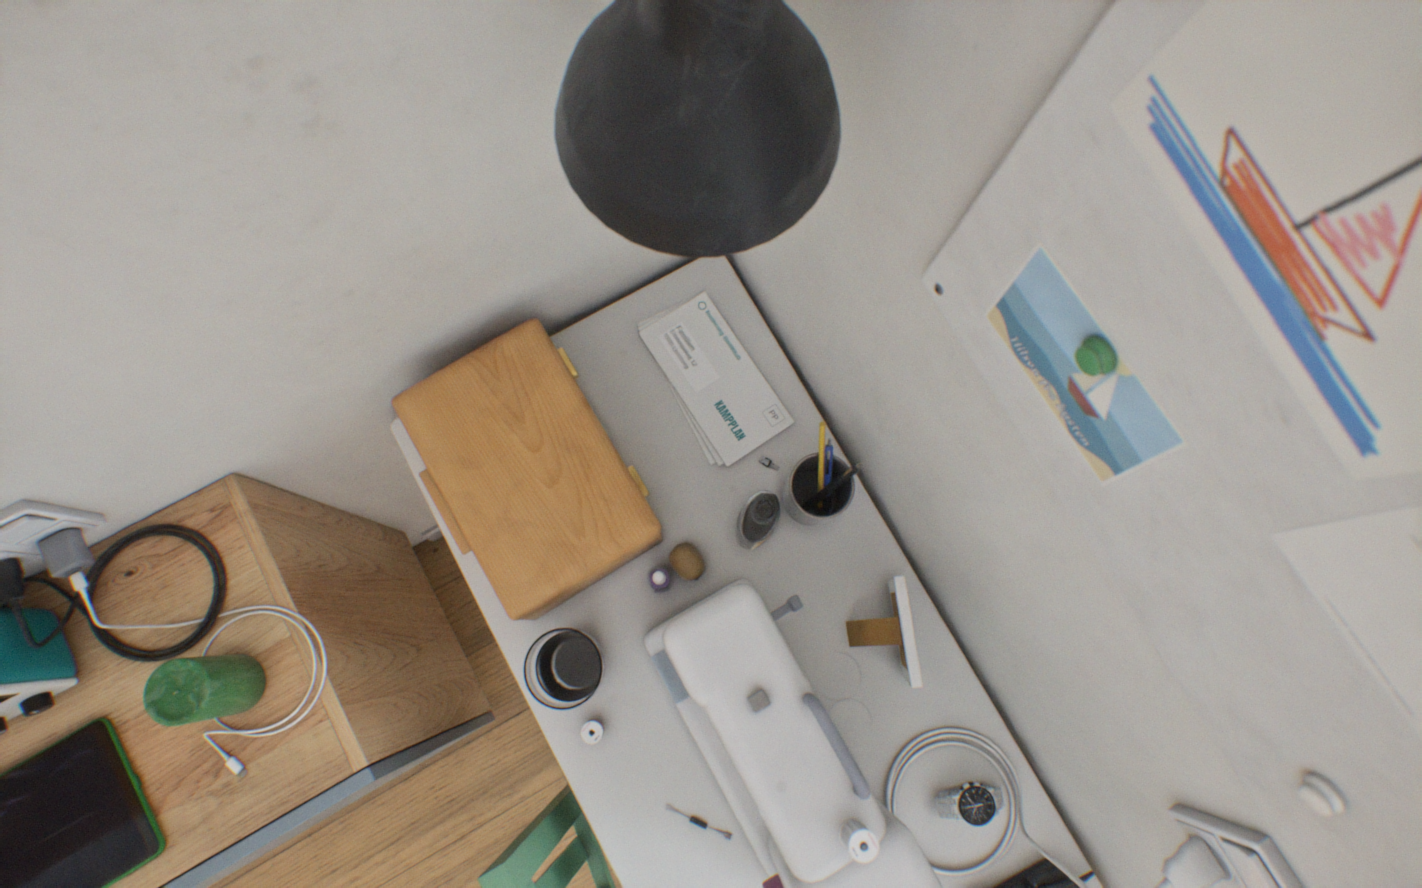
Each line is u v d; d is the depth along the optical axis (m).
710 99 0.460
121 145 0.517
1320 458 0.385
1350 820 0.501
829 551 1.068
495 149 0.717
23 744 0.935
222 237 0.636
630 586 1.051
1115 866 0.956
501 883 0.850
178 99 0.509
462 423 0.942
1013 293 0.548
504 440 0.940
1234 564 0.479
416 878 1.654
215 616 0.961
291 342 0.818
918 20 0.516
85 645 0.958
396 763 1.023
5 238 0.535
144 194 0.560
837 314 0.898
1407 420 0.337
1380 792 0.464
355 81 0.568
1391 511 0.365
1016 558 0.784
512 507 0.925
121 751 0.929
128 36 0.459
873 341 0.843
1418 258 0.302
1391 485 0.359
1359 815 0.491
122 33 0.455
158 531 0.981
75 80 0.465
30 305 0.596
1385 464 0.356
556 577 0.912
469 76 0.621
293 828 0.933
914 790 1.013
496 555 0.914
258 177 0.600
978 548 0.859
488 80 0.636
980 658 1.032
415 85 0.601
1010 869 0.999
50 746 0.926
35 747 0.934
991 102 0.491
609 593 1.048
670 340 1.110
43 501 0.840
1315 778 0.503
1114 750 0.795
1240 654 0.516
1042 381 0.569
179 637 0.963
